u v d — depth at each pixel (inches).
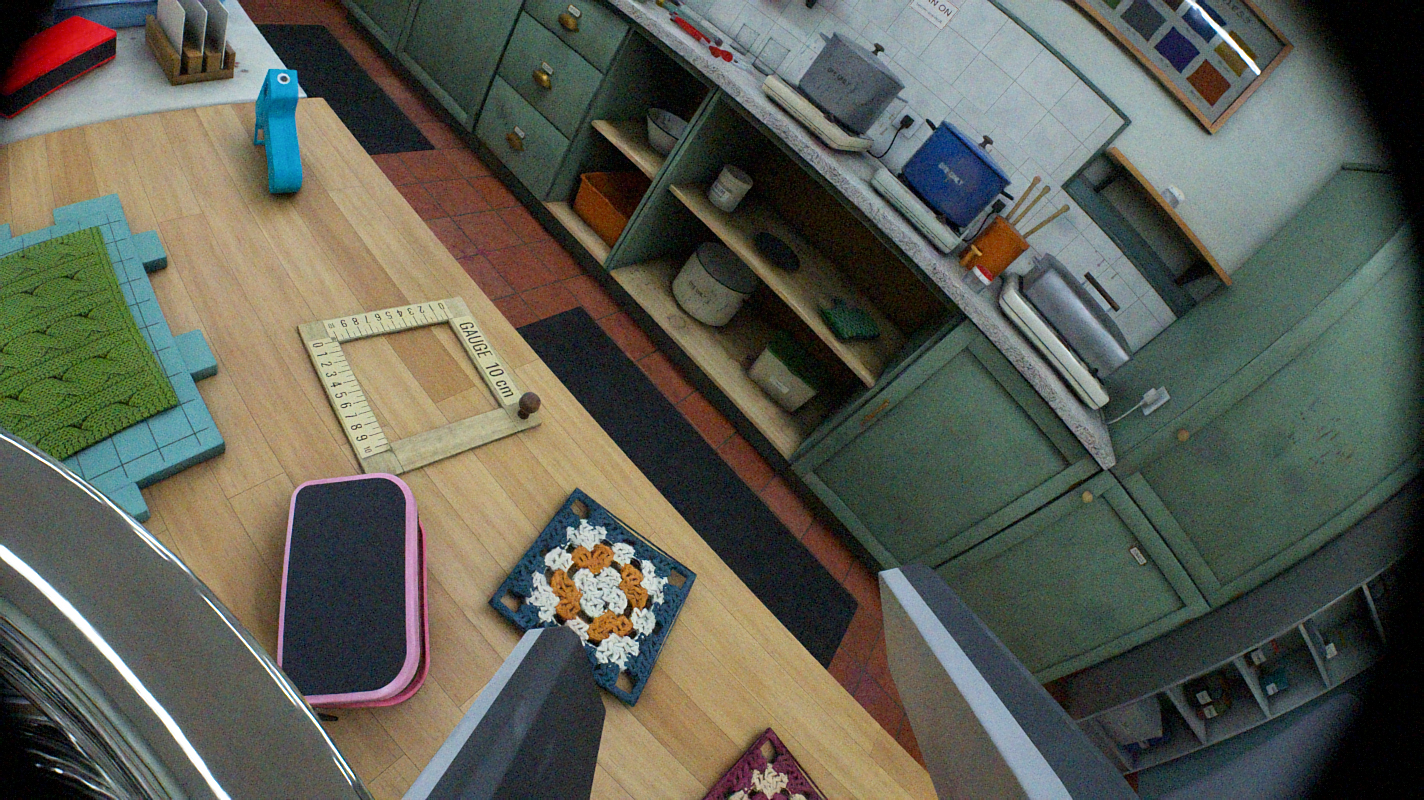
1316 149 41.50
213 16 19.07
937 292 54.70
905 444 62.01
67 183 12.46
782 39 74.02
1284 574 57.18
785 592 63.19
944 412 58.16
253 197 16.90
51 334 9.78
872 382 64.01
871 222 55.83
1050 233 64.85
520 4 67.41
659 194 68.88
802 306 66.42
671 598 16.30
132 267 12.35
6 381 8.45
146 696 2.54
